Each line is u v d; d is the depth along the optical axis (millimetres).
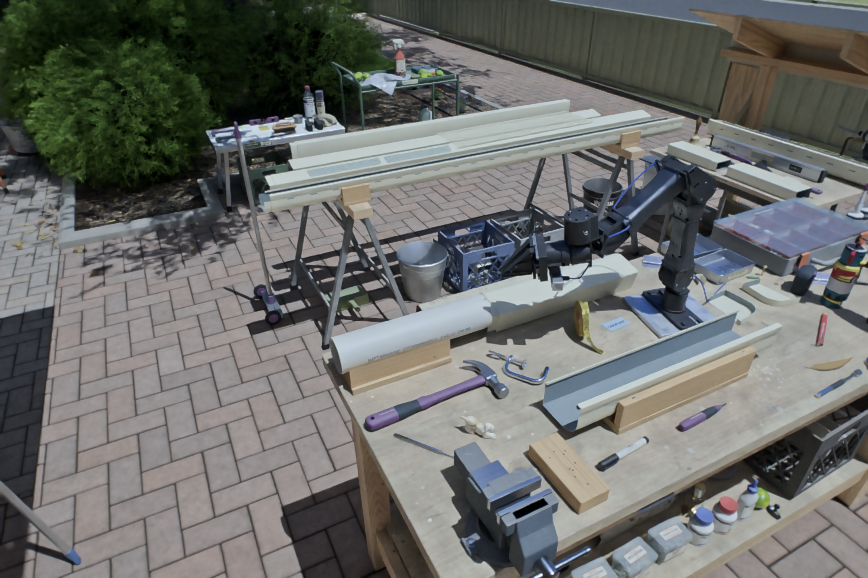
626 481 1101
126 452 2316
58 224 4126
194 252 3742
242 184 4531
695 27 6016
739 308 1586
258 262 3619
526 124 3232
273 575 1868
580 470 1082
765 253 1749
